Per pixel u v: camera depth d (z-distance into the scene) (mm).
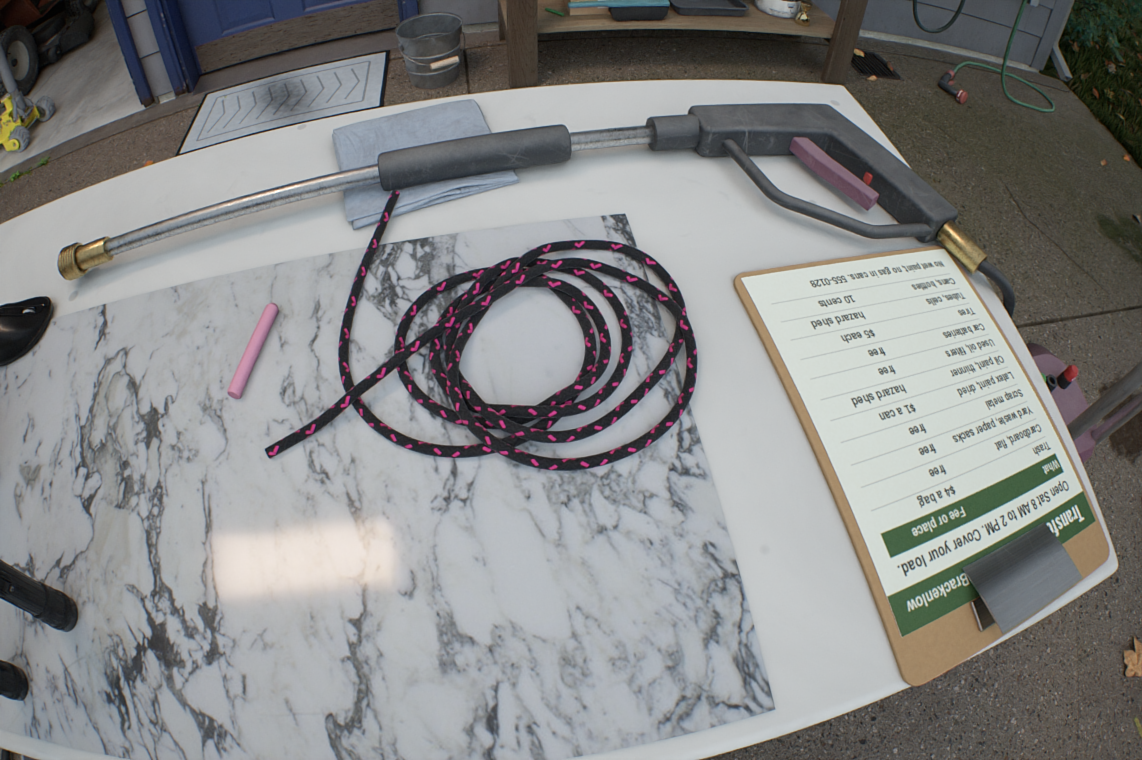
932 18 2253
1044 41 2310
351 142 534
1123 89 2694
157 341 424
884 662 316
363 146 535
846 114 618
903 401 410
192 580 327
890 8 2215
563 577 344
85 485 353
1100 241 1701
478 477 376
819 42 2244
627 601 338
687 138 532
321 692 299
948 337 444
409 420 395
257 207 474
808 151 529
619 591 341
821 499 375
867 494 371
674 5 1828
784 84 643
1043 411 408
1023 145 1987
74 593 308
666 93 613
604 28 1795
